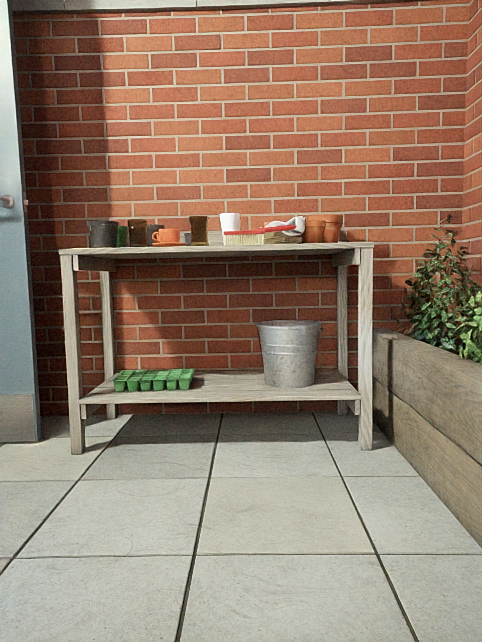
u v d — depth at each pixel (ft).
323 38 7.327
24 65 7.455
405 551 3.924
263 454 6.064
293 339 6.364
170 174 7.560
